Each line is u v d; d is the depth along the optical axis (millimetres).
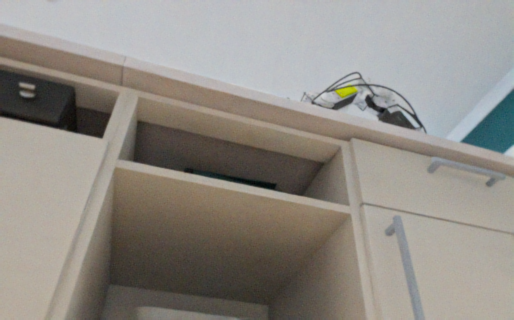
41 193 615
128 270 1037
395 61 2907
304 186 1089
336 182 914
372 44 2802
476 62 2899
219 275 1052
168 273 1047
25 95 707
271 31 2736
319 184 1013
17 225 574
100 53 794
